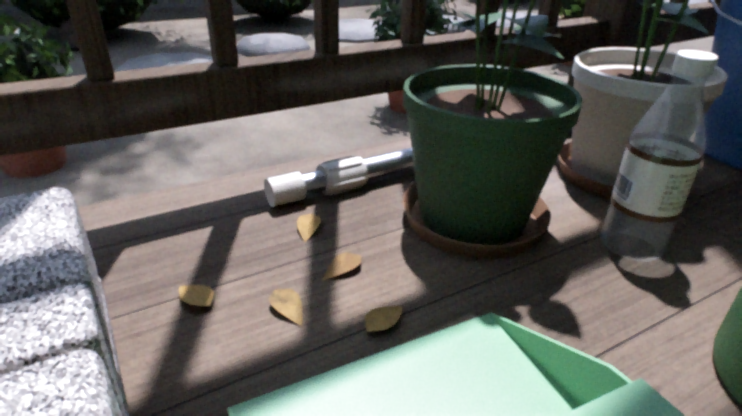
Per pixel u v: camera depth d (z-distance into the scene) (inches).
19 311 11.50
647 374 16.46
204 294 18.77
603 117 24.69
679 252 22.27
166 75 21.37
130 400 15.14
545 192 26.56
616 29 33.44
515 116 20.68
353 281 20.01
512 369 16.36
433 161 20.34
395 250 21.84
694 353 17.29
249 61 23.40
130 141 72.96
